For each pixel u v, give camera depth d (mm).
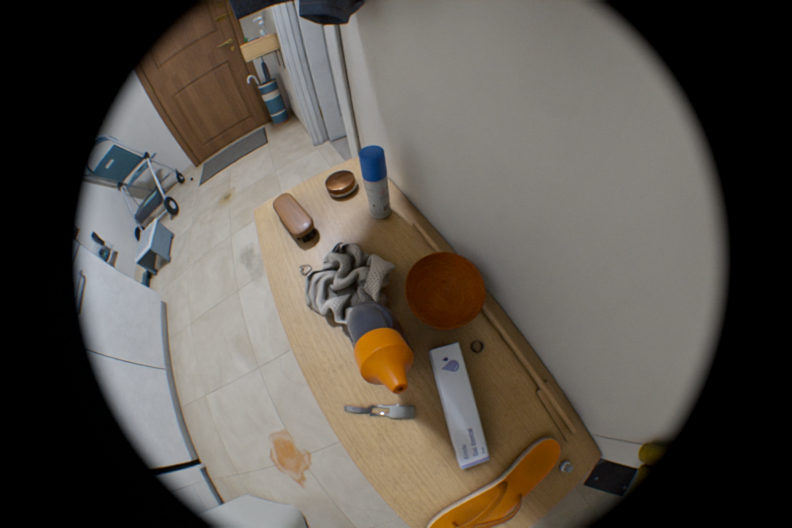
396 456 226
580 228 147
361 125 458
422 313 308
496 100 152
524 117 140
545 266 209
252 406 592
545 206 173
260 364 681
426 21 138
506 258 268
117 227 682
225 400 587
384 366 79
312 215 438
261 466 465
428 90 215
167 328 714
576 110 97
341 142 1358
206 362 659
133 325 445
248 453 485
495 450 220
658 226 77
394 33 183
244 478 416
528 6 63
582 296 172
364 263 355
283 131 1558
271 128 1635
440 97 208
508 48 105
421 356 301
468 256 359
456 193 296
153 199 927
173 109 906
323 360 299
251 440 518
